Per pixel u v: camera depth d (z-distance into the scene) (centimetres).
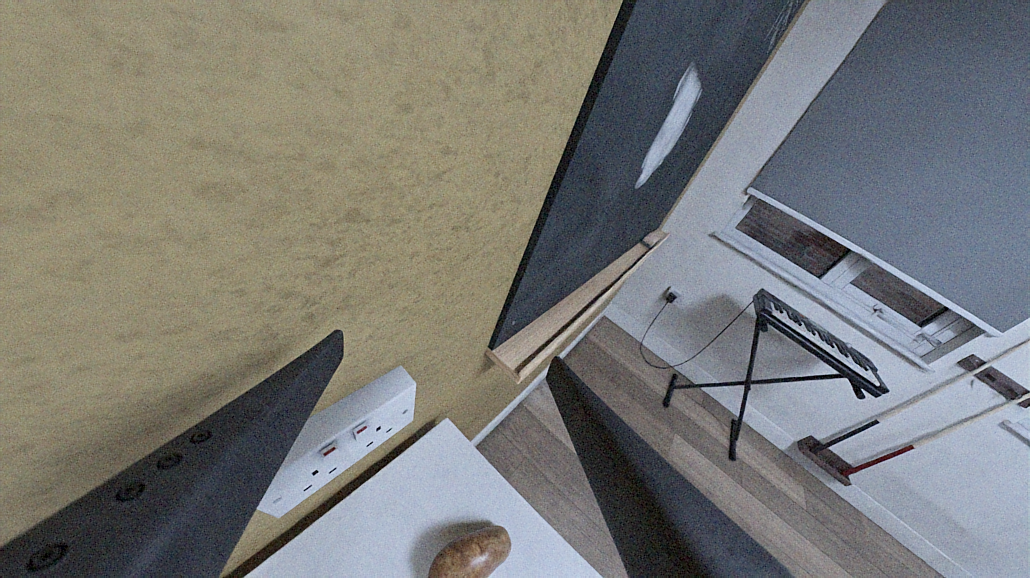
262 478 5.5
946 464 104.9
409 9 9.1
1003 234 75.8
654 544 5.6
